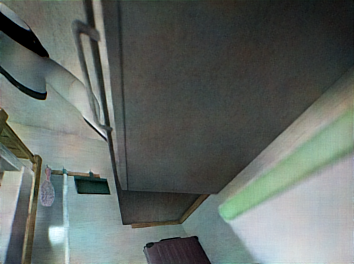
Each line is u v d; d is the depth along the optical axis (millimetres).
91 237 790
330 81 260
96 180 1006
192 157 364
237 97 247
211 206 727
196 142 320
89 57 892
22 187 297
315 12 172
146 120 246
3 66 389
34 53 376
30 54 373
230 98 245
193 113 255
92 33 166
